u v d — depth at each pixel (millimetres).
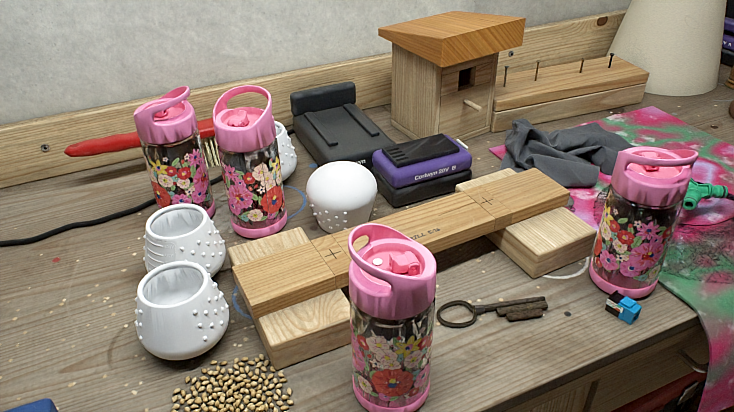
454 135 896
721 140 894
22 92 788
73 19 767
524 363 557
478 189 700
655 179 539
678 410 1231
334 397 529
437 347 575
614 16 1141
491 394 529
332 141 825
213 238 631
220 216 761
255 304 549
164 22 817
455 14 901
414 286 420
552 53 1124
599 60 1029
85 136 835
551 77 971
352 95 930
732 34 1129
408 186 759
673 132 918
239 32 870
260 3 860
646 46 1027
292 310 567
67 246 716
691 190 708
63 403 529
